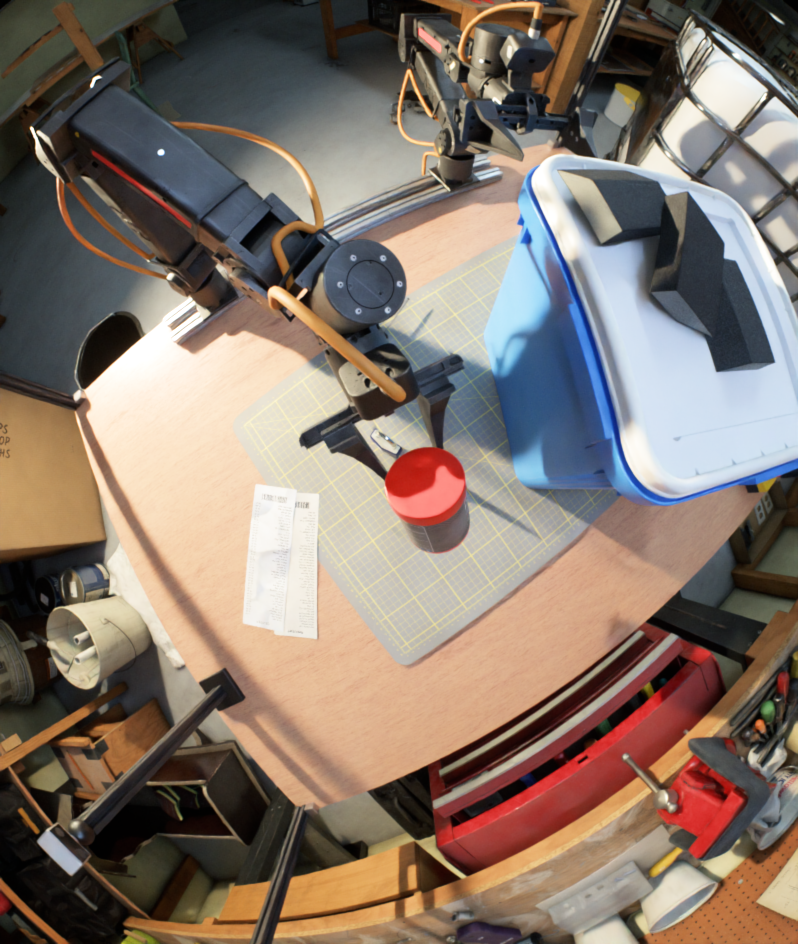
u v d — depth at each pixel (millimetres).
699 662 534
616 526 530
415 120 1380
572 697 713
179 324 548
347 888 540
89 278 1348
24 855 316
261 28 1492
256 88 1415
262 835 895
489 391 538
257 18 1517
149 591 528
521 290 350
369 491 531
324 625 525
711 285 204
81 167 173
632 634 782
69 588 1084
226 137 1386
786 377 230
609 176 196
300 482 532
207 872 1190
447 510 326
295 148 1372
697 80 336
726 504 530
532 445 434
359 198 1349
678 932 230
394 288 243
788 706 389
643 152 698
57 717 1158
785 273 628
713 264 199
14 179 1451
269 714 518
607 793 514
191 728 389
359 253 226
